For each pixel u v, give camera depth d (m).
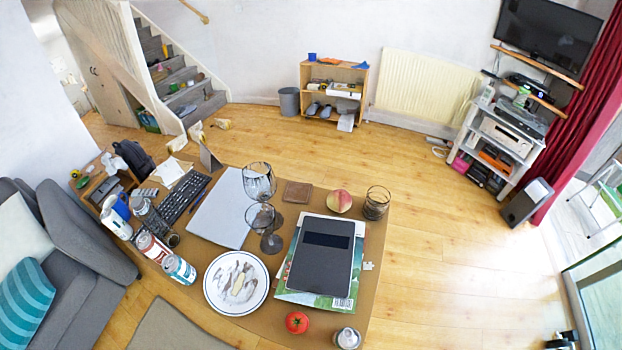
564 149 0.833
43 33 1.260
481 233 1.073
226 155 1.620
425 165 1.561
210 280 0.480
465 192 1.344
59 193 0.532
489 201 1.271
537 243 0.948
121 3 0.845
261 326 0.418
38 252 0.365
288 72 1.958
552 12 0.555
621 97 0.355
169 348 0.590
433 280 0.892
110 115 2.168
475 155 1.319
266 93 2.220
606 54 0.369
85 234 0.483
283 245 0.595
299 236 0.582
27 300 0.208
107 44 1.207
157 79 1.670
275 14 1.522
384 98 1.767
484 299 0.764
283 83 2.069
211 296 0.446
